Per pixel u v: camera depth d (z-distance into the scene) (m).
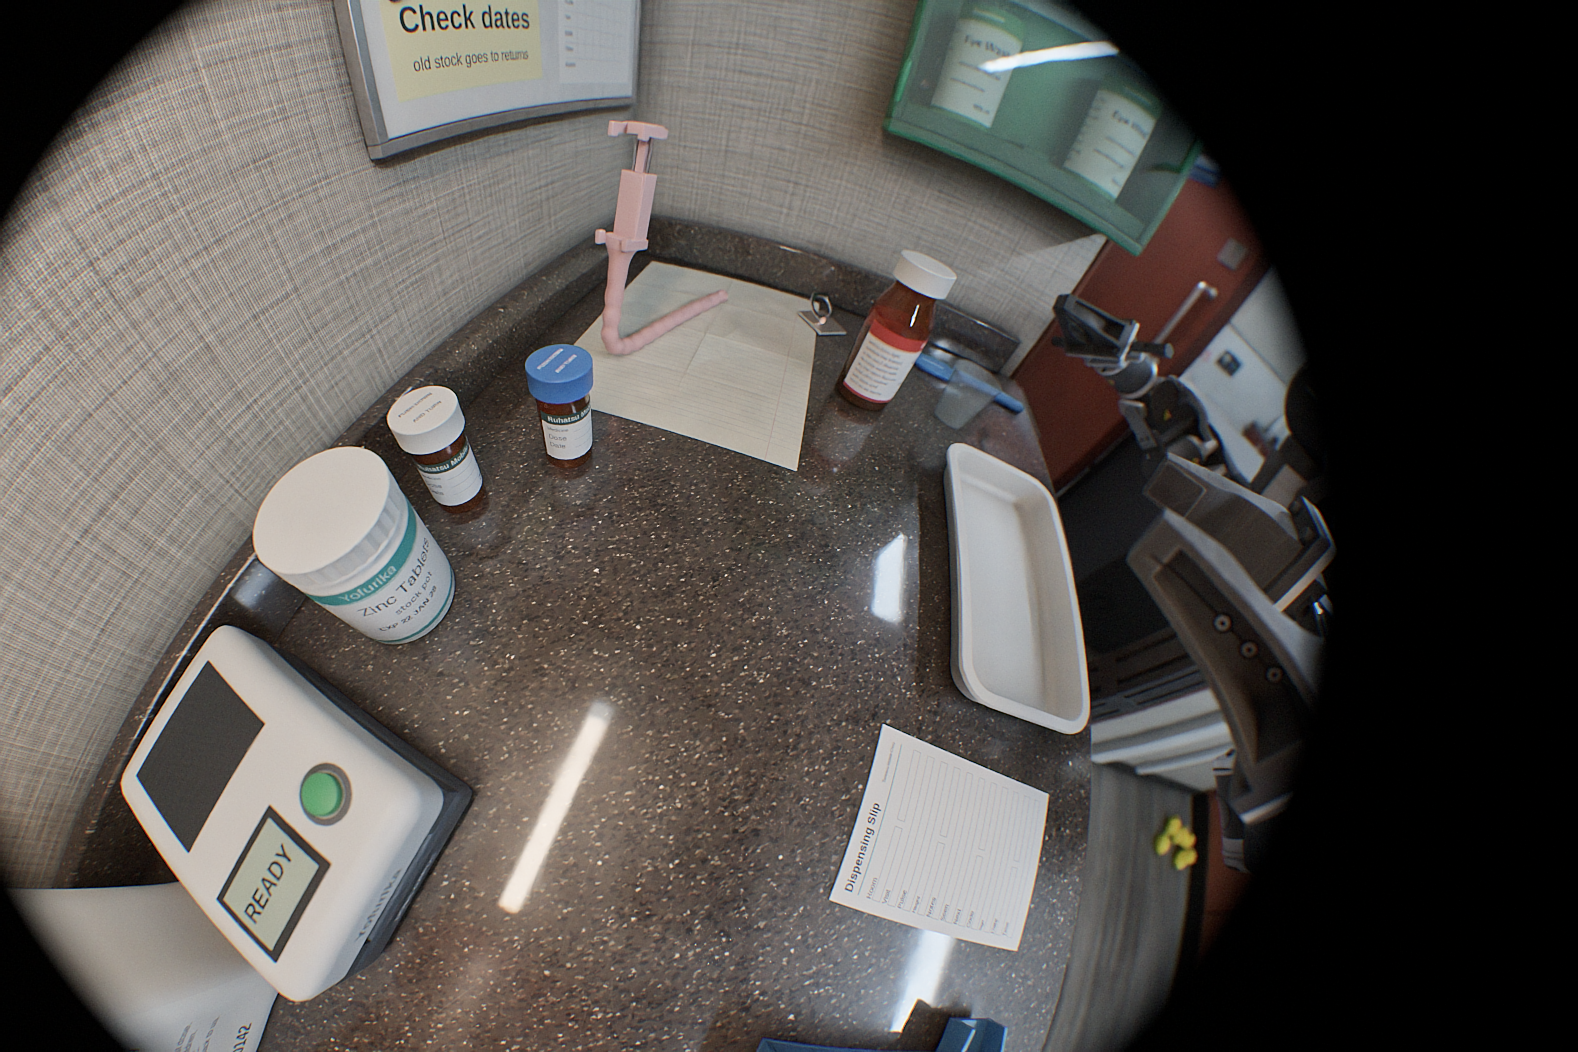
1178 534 0.062
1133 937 0.582
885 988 0.139
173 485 0.150
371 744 0.150
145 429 0.127
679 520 0.285
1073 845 0.166
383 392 0.268
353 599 0.175
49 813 0.089
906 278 0.257
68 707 0.107
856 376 0.341
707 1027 0.136
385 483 0.170
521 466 0.306
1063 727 0.183
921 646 0.242
